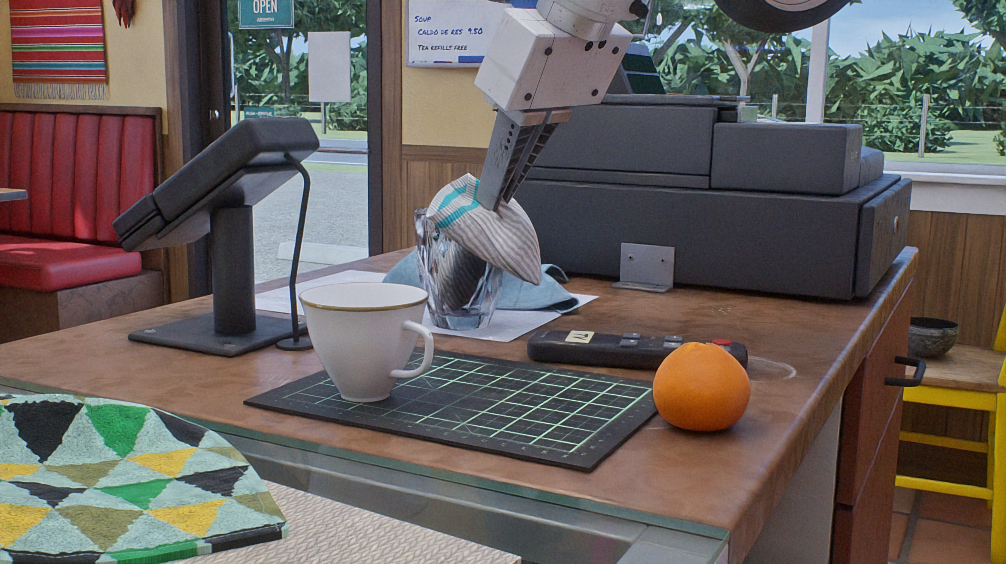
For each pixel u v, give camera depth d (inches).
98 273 156.29
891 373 47.41
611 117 42.69
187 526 17.34
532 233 32.35
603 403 25.41
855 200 37.79
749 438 23.31
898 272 46.56
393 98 144.06
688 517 18.92
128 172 163.49
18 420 20.22
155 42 163.41
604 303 38.34
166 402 25.27
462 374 27.84
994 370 98.96
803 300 39.55
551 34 27.47
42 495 17.61
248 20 158.42
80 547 16.22
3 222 178.47
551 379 27.49
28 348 30.29
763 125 39.90
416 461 21.59
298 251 30.43
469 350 30.93
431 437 22.70
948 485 97.60
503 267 31.88
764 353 31.17
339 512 18.42
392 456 21.86
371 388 24.87
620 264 42.33
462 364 28.87
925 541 101.43
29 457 19.88
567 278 42.37
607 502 19.60
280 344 30.76
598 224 42.59
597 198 42.43
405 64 141.91
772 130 39.72
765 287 39.76
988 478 109.31
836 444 38.10
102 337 31.78
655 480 20.65
